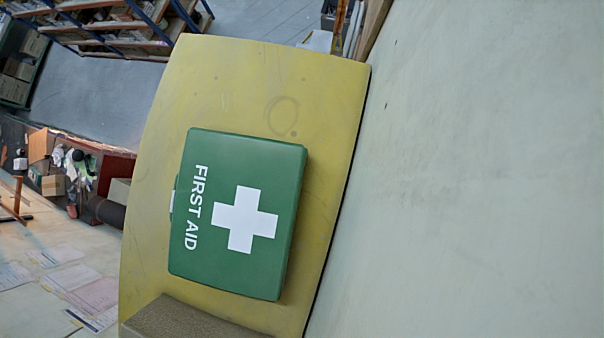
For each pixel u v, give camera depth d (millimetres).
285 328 429
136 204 451
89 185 1305
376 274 182
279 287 355
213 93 465
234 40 473
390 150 239
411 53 227
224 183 363
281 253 355
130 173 1693
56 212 1240
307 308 432
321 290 412
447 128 129
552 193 50
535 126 61
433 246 114
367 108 440
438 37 160
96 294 738
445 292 90
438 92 150
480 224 82
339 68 465
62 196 1334
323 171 451
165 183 453
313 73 464
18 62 2075
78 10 1537
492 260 69
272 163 365
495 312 58
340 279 298
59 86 2403
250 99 462
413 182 164
